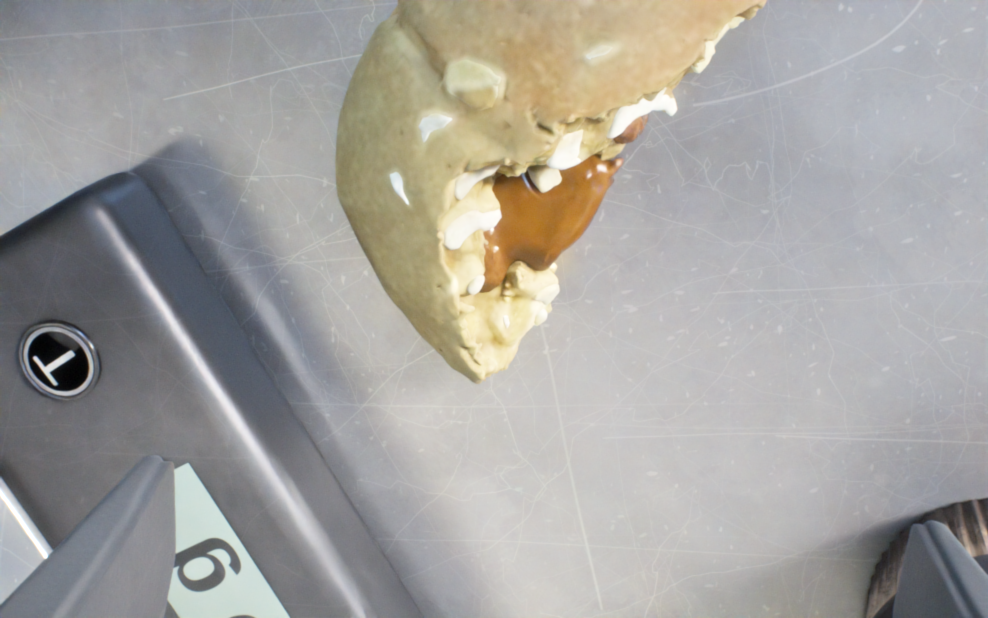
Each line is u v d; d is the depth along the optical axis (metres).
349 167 0.254
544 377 0.282
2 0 0.277
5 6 0.278
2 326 0.271
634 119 0.248
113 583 0.110
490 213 0.250
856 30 0.244
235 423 0.270
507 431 0.288
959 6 0.239
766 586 0.288
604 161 0.257
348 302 0.285
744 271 0.264
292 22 0.266
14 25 0.279
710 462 0.280
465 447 0.292
